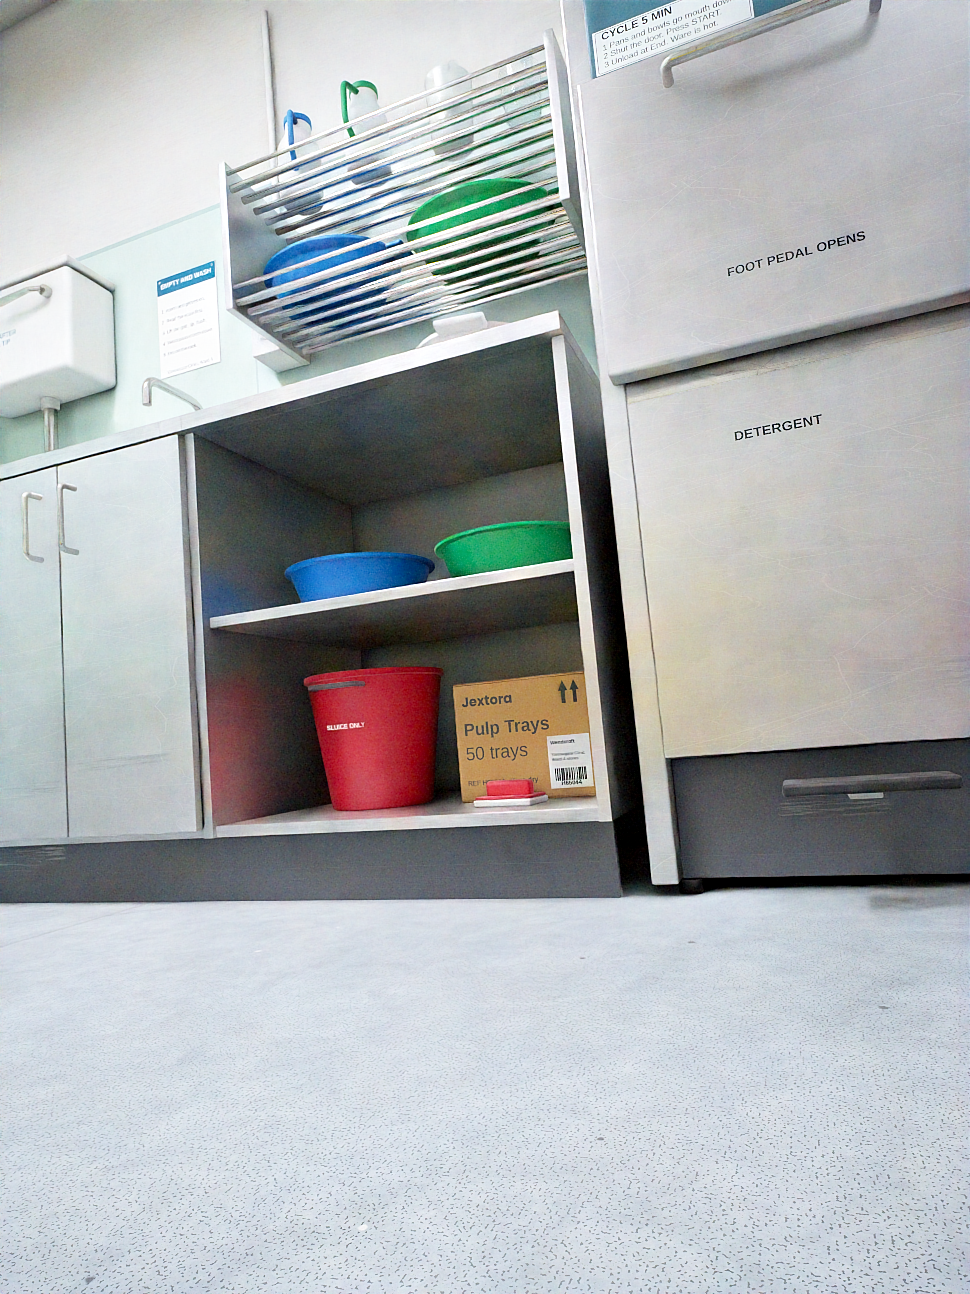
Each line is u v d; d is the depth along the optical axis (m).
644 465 1.223
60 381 2.295
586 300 1.862
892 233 1.088
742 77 1.172
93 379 2.302
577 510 1.234
